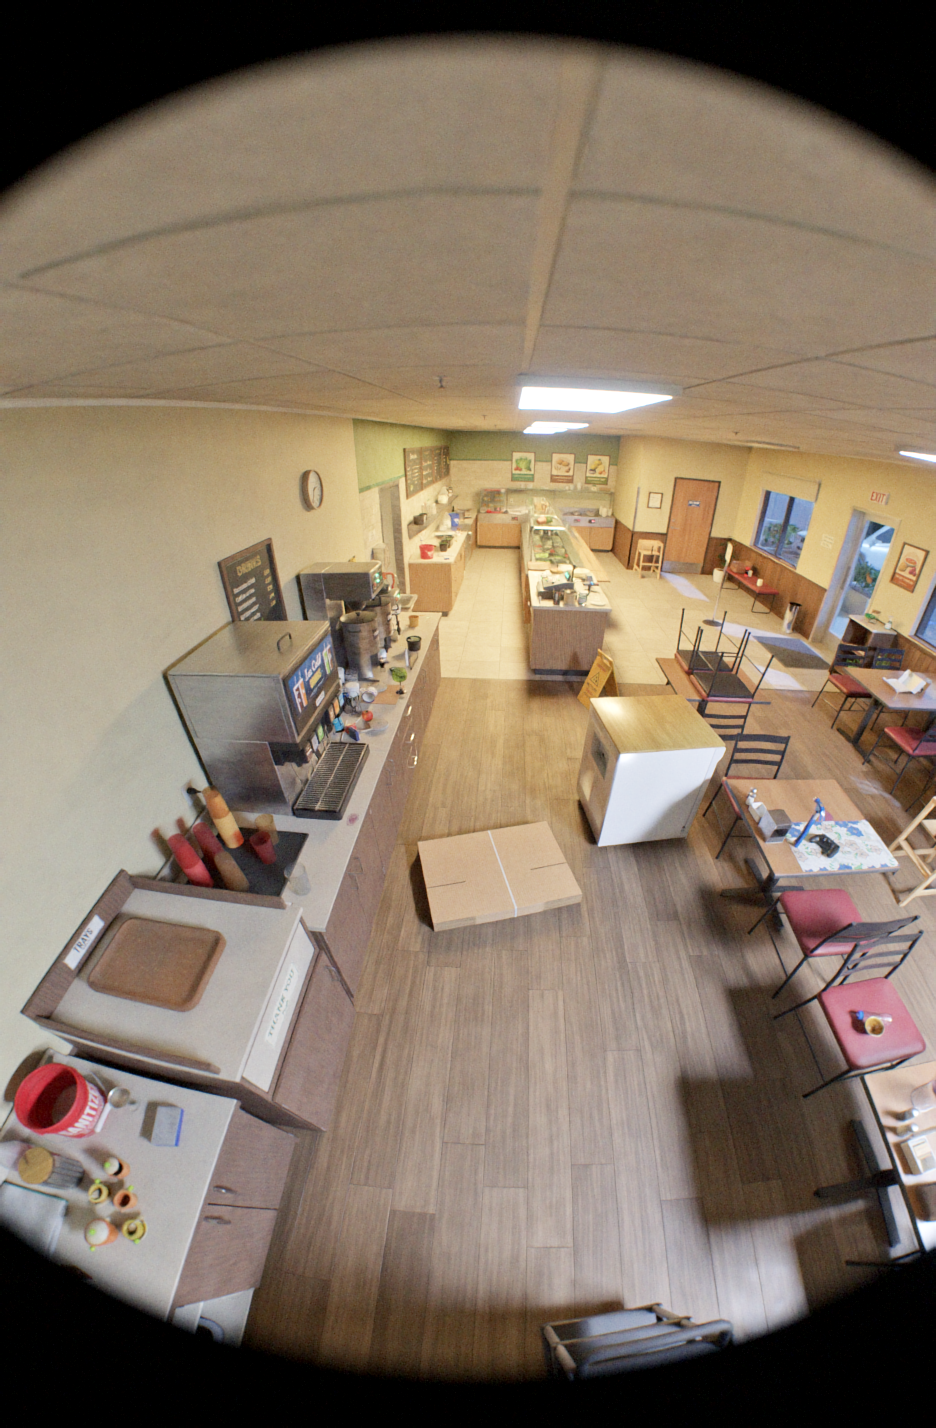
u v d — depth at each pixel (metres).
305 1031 1.531
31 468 1.080
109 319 0.549
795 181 0.237
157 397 1.474
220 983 1.303
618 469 10.137
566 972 2.382
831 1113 1.614
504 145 0.242
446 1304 1.094
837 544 5.731
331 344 0.961
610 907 2.747
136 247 0.344
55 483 1.177
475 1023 2.138
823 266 0.380
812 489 6.148
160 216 0.294
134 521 1.553
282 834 2.095
